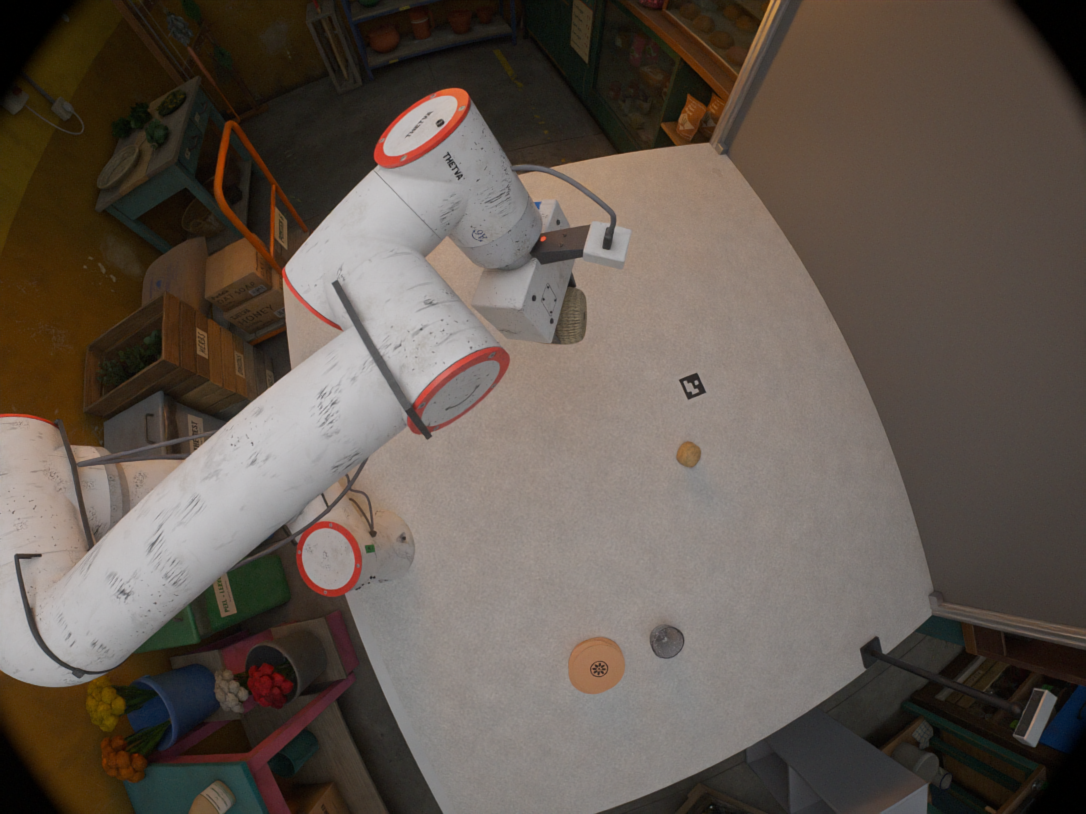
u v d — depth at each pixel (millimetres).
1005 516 485
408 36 2179
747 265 871
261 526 197
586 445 768
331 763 1104
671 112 1386
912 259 567
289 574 1480
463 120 205
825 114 601
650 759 620
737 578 709
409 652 671
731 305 843
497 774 612
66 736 506
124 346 1080
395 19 2046
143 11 884
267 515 196
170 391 1102
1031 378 398
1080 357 310
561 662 673
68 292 913
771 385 801
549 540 727
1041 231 316
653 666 670
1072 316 309
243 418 193
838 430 780
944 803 1029
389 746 1314
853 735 967
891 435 762
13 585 127
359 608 691
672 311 835
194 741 850
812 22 498
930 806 757
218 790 589
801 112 654
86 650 139
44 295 806
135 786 581
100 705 562
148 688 790
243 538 192
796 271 873
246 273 1211
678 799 1260
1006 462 472
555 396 789
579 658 644
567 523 735
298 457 196
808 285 865
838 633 674
